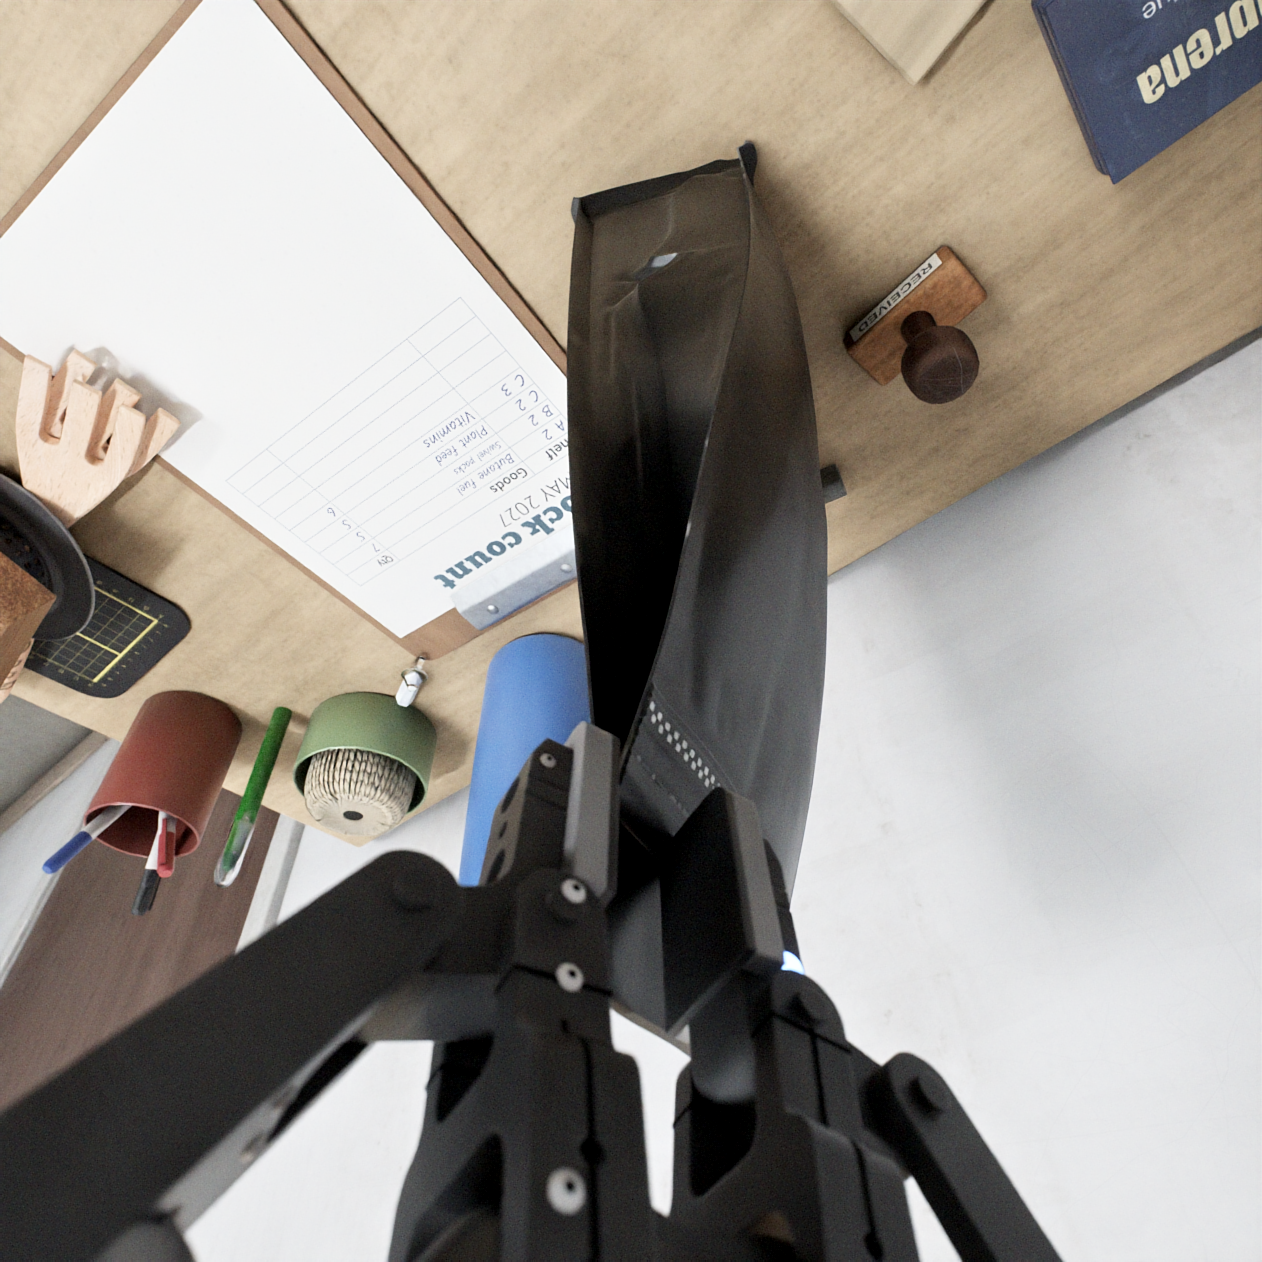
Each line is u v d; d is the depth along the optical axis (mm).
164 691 592
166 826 529
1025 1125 313
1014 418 446
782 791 208
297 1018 72
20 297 383
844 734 471
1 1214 53
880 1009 373
